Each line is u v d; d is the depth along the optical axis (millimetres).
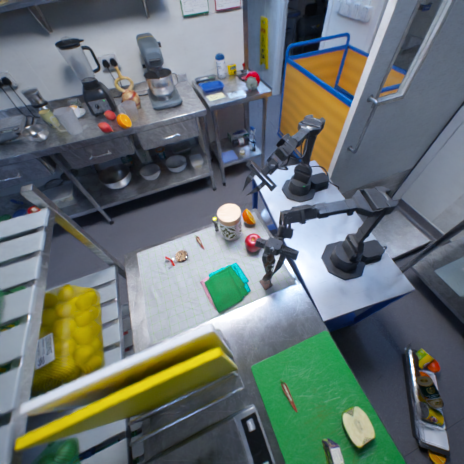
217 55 1910
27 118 1772
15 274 521
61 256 2078
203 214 2285
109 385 375
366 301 955
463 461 1192
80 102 1795
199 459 545
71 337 724
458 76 1294
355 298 965
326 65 2176
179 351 380
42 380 597
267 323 792
